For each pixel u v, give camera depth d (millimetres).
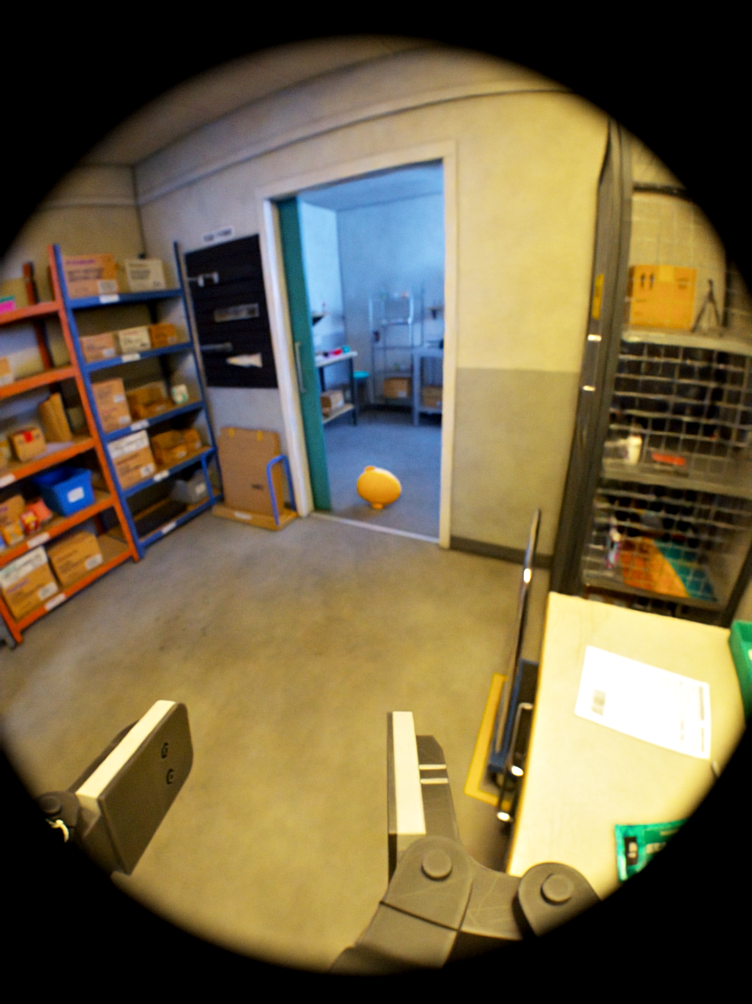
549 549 2239
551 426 1966
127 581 2461
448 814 70
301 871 1074
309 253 4599
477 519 2382
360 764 1379
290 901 998
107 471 2367
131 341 2431
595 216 1506
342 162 1886
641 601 1811
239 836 1167
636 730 503
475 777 1301
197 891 1006
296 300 2504
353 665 1787
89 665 1832
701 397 1581
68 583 2248
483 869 58
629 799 424
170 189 2391
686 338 952
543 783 463
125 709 1608
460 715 1525
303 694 1664
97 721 1548
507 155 1557
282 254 2413
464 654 1796
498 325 1891
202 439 3287
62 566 2202
